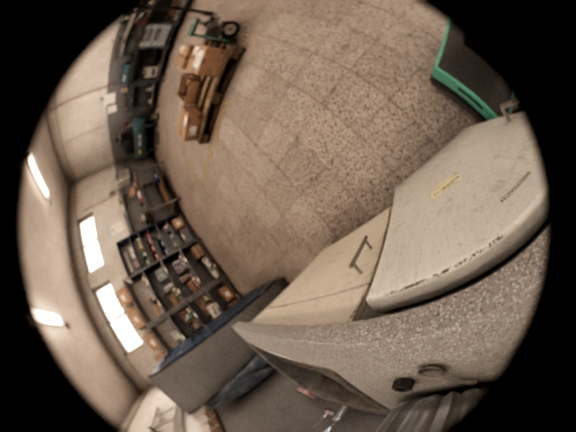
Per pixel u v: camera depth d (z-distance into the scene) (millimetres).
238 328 514
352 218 1031
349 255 583
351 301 298
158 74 1792
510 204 51
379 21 271
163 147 3098
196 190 2464
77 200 1931
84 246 1871
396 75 465
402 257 213
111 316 1727
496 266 68
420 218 258
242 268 2456
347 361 165
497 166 87
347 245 732
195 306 2873
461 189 175
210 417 495
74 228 1705
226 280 3125
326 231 1208
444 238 150
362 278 352
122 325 1802
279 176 1276
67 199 1611
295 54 704
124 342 1620
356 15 310
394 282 180
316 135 942
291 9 443
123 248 2494
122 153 3070
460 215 144
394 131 644
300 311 433
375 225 650
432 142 530
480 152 154
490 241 70
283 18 530
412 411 62
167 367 759
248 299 1714
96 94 1026
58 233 1039
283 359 349
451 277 108
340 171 953
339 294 367
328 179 1029
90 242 2030
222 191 1919
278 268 1813
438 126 466
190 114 1235
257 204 1587
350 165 896
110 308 1800
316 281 593
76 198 1914
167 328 2297
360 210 972
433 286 127
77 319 804
